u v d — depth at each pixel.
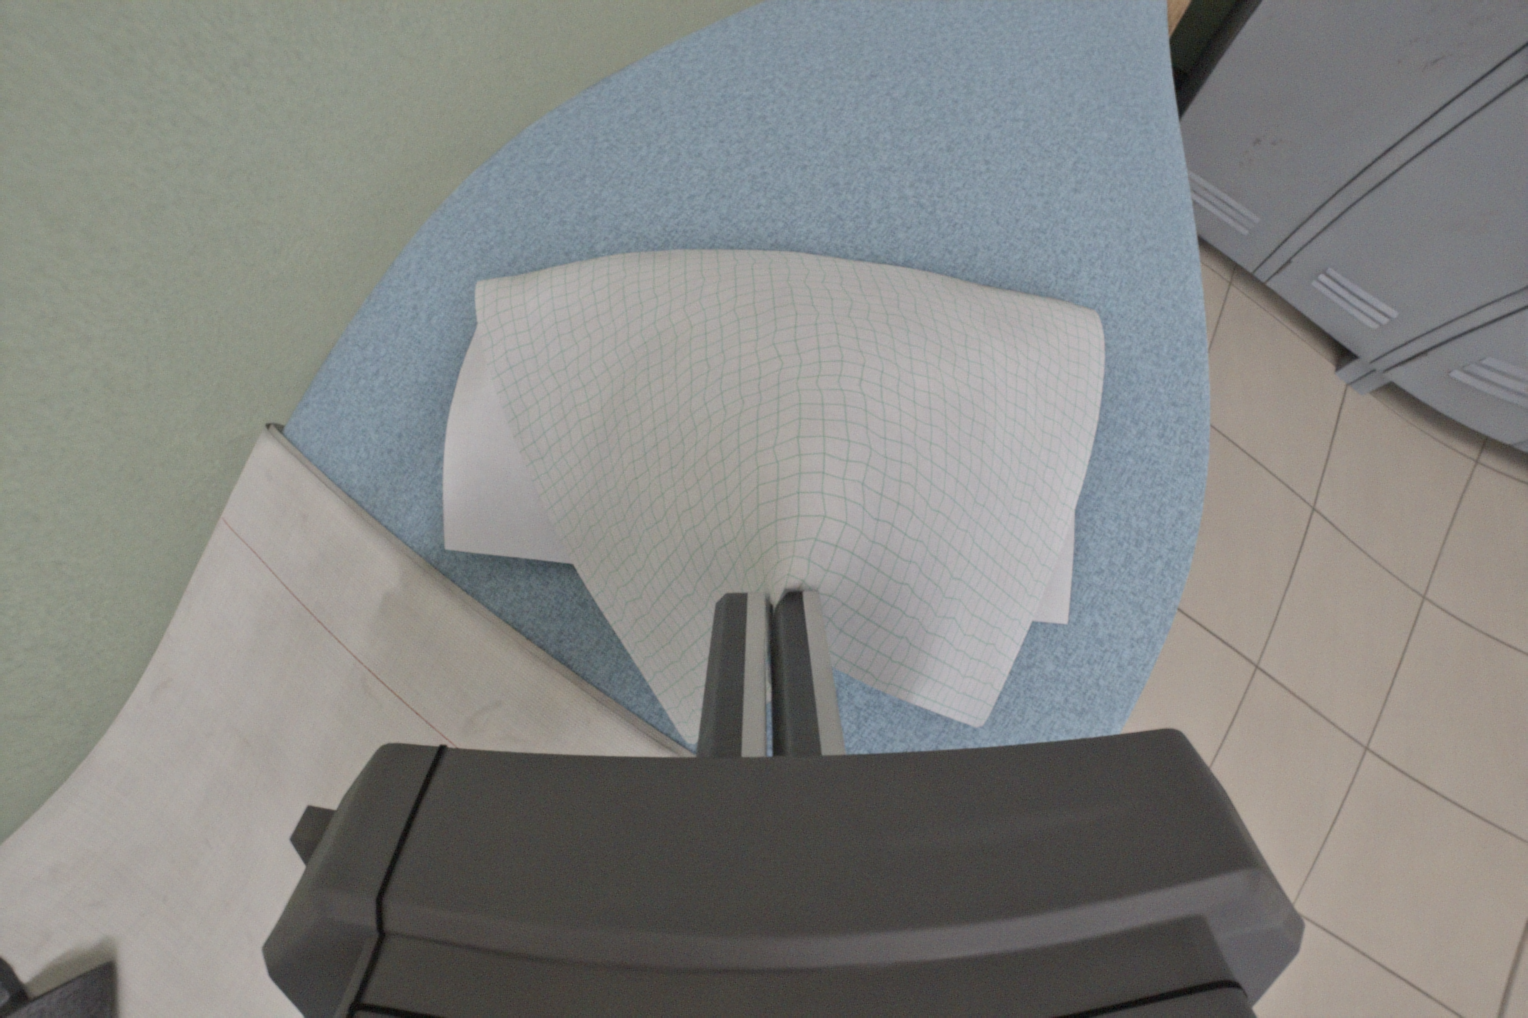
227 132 0.223
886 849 0.061
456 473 0.228
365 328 0.271
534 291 0.220
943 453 0.168
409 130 0.306
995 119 0.272
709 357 0.182
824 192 0.268
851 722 0.234
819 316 0.178
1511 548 1.059
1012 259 0.259
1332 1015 0.943
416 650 0.242
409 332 0.268
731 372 0.174
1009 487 0.191
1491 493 1.079
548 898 0.056
